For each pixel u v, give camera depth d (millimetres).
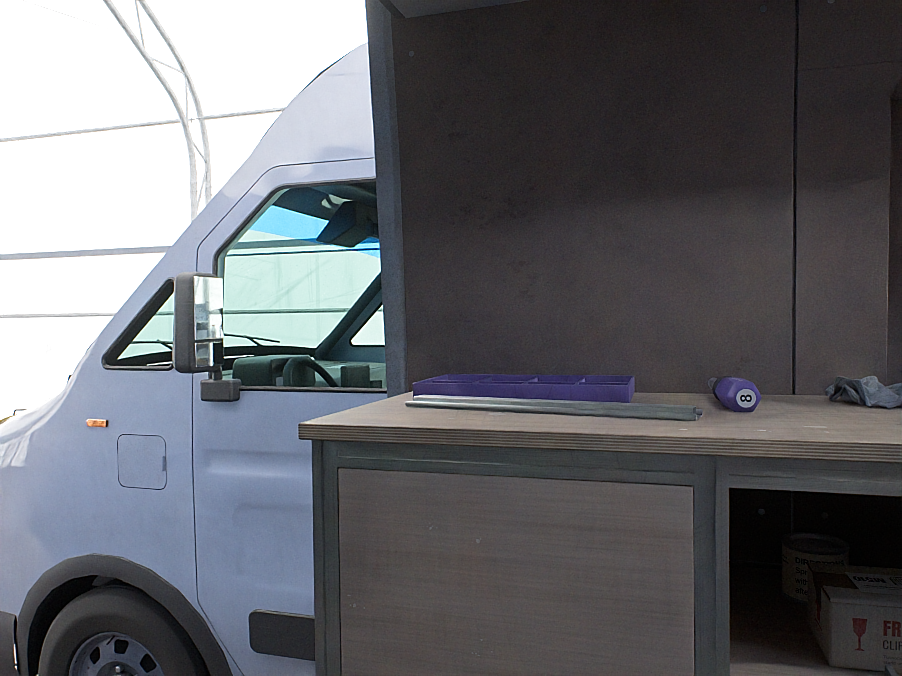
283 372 2714
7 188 9148
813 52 959
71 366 8924
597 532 715
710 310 1031
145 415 2456
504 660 746
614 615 713
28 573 2687
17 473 2685
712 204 1018
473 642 756
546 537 731
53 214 8947
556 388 936
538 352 1109
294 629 2297
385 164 1195
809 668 731
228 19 7321
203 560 2402
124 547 2502
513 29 1065
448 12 1089
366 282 7745
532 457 733
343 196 2940
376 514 784
